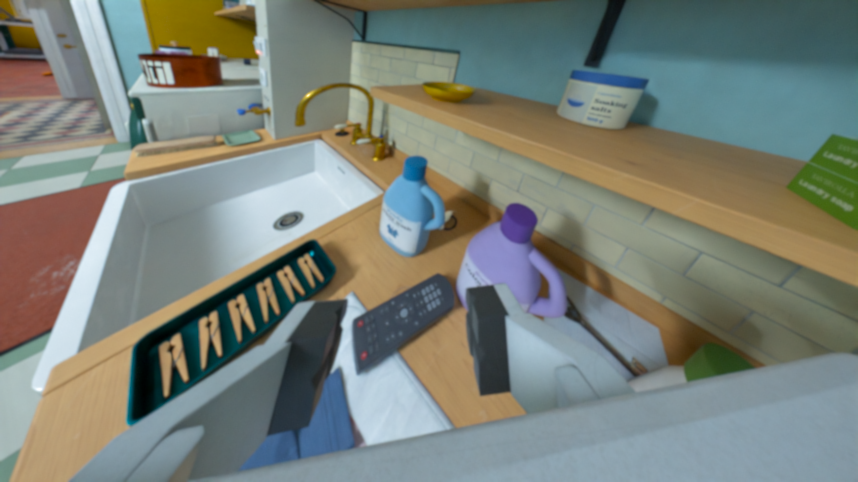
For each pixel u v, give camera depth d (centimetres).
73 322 30.5
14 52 379.5
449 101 34.0
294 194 81.3
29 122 191.2
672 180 16.6
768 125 28.1
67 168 142.4
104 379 24.3
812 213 14.3
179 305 31.5
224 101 82.7
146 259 53.3
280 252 40.9
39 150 156.1
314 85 87.7
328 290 35.7
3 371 61.7
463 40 57.1
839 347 26.3
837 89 24.8
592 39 39.0
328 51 87.3
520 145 21.9
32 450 20.0
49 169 139.6
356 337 29.0
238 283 33.3
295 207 75.3
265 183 82.8
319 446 21.8
